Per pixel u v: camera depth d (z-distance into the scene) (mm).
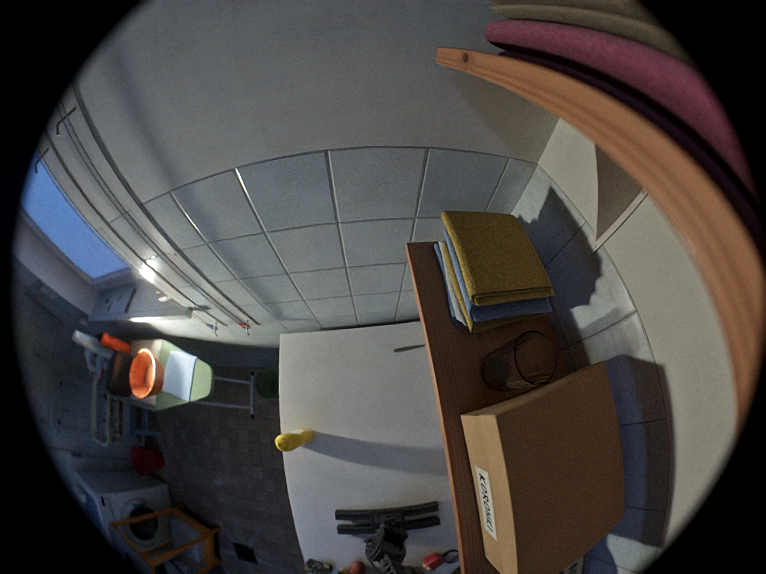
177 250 357
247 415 1293
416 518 484
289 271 512
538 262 280
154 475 760
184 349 1008
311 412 666
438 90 208
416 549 410
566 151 238
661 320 126
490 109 230
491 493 162
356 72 179
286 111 206
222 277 480
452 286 325
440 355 305
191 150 200
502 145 284
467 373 293
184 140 182
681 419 68
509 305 277
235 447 1144
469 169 328
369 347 801
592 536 70
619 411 170
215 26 72
